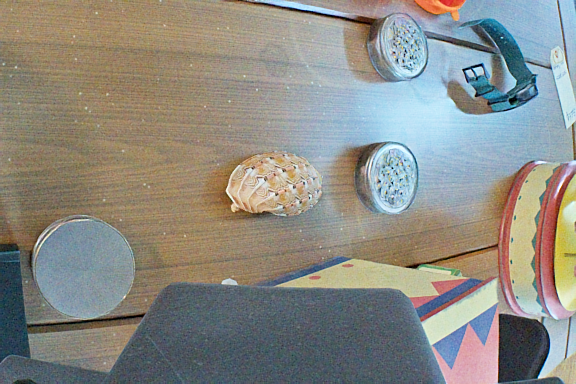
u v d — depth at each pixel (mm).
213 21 302
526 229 403
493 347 215
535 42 490
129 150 273
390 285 250
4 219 240
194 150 290
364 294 54
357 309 50
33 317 242
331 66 341
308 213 324
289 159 292
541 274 382
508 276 418
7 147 243
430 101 388
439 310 197
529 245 396
